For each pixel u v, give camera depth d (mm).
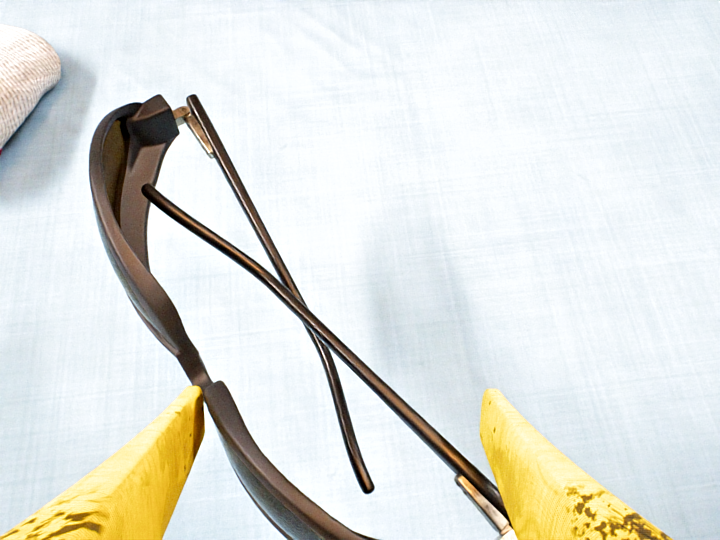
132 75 277
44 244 238
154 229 241
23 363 216
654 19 293
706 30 290
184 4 298
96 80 276
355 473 119
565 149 258
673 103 269
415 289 229
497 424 104
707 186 250
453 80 276
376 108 268
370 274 232
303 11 296
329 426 206
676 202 246
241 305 226
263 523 192
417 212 244
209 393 106
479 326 222
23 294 228
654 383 212
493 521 110
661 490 196
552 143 260
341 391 129
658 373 214
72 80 276
